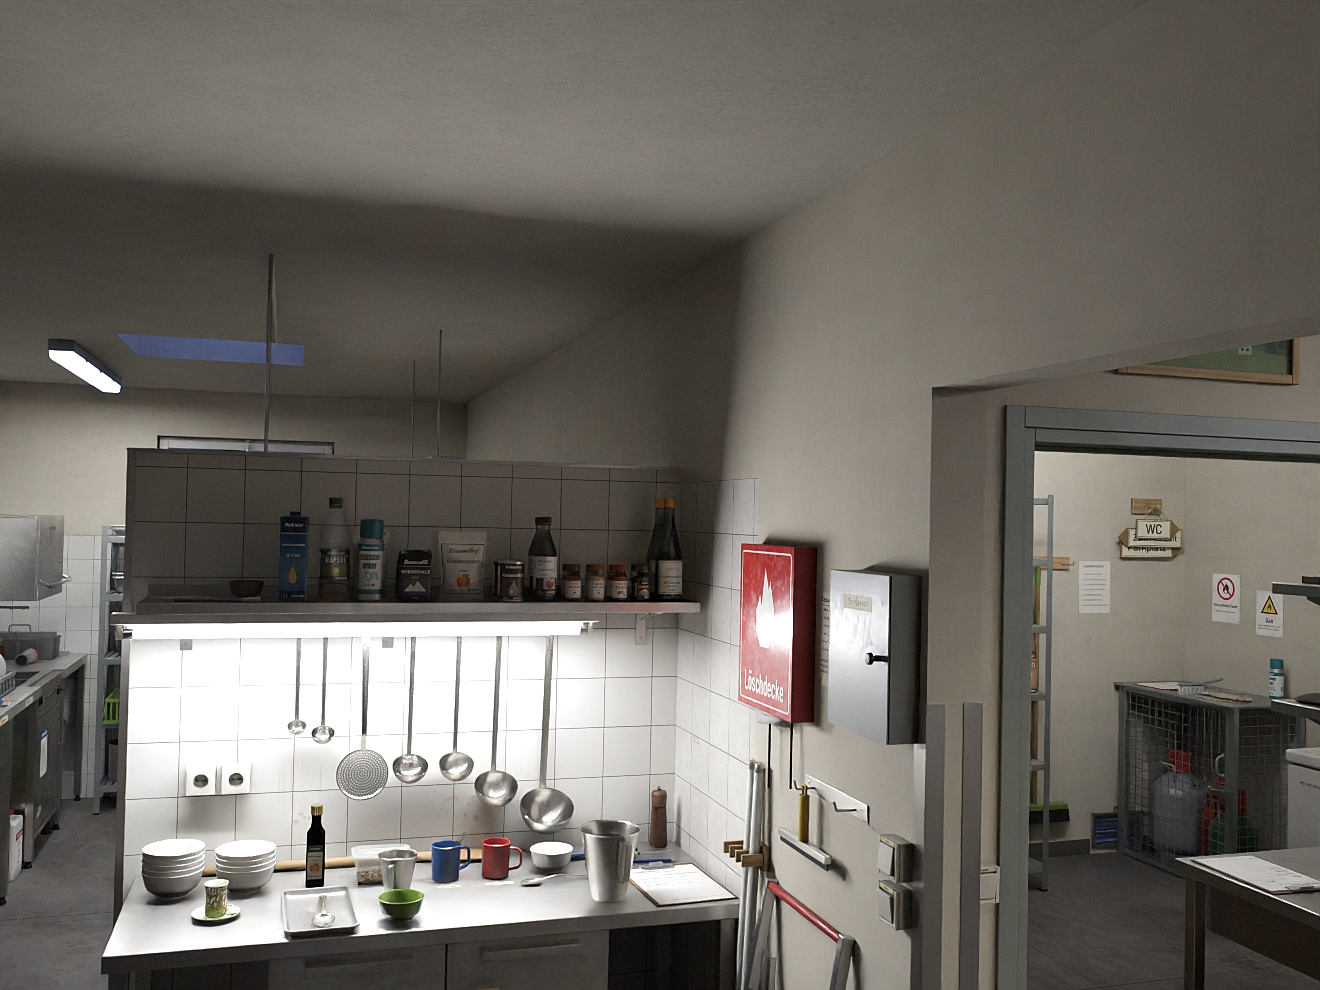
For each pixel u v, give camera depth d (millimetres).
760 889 2922
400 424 7886
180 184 2721
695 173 2547
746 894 2905
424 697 3359
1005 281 1983
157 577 3150
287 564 3066
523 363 5815
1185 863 3441
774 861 2844
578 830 3491
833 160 2434
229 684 3201
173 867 2892
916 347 2260
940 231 2187
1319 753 5175
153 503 3149
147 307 4414
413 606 3097
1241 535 6337
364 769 3263
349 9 1751
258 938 2672
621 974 3525
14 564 5883
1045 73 1892
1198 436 2591
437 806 3366
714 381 3337
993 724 2428
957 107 2108
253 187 2733
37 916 5169
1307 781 5157
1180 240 1593
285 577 3064
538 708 3459
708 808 3292
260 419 7617
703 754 3343
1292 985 4692
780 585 2710
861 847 2420
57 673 6463
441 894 3007
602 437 4521
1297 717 5908
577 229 3068
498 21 1783
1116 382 2531
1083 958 4936
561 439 5205
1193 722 6635
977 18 1736
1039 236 1895
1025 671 2448
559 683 3479
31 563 5906
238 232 3182
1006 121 1992
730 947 3016
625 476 3548
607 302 4106
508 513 3439
